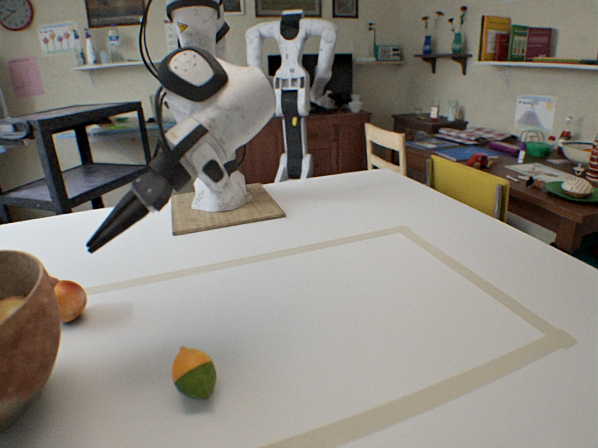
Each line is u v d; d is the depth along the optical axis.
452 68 2.618
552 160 1.704
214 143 0.493
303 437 0.410
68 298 0.583
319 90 2.454
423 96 3.005
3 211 1.759
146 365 0.520
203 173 0.480
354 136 2.959
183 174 0.495
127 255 0.843
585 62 1.549
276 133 2.739
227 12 2.638
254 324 0.605
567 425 0.393
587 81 1.687
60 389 0.472
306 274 0.746
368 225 0.958
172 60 0.503
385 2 3.018
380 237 0.891
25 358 0.353
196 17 0.614
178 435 0.413
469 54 2.395
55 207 1.588
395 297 0.662
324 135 2.867
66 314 0.581
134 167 2.140
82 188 1.788
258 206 1.077
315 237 0.903
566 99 1.822
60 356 0.533
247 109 0.508
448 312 0.614
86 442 0.398
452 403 0.443
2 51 2.227
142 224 1.013
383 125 3.458
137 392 0.473
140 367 0.516
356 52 3.105
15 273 0.493
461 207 1.053
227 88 0.509
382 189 1.222
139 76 2.616
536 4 1.859
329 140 2.897
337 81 2.984
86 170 2.140
